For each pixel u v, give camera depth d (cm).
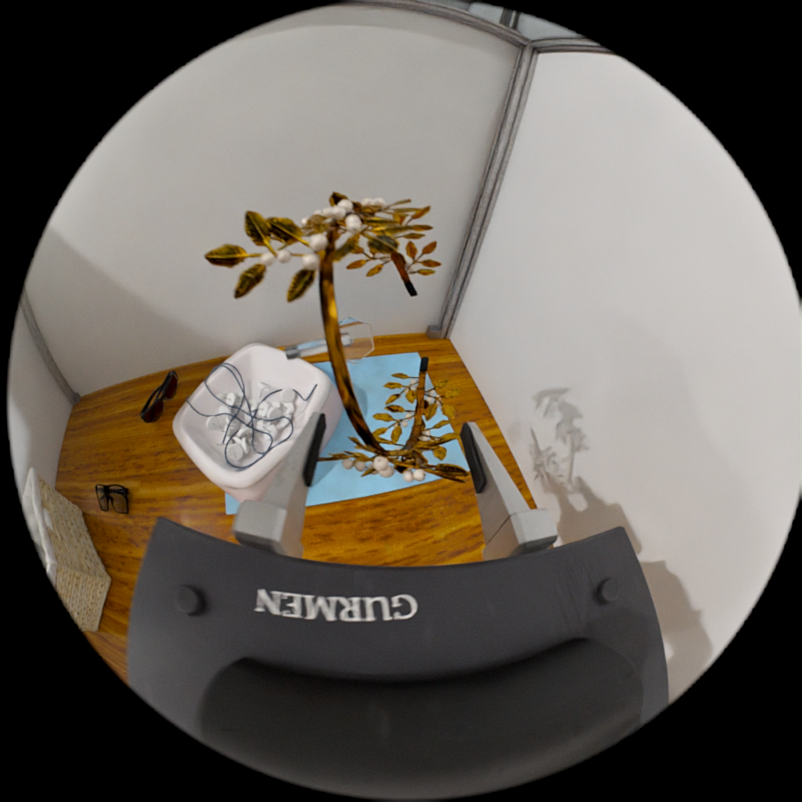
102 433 30.4
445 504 42.6
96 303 21.6
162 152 10.5
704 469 13.7
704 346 13.4
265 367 49.7
